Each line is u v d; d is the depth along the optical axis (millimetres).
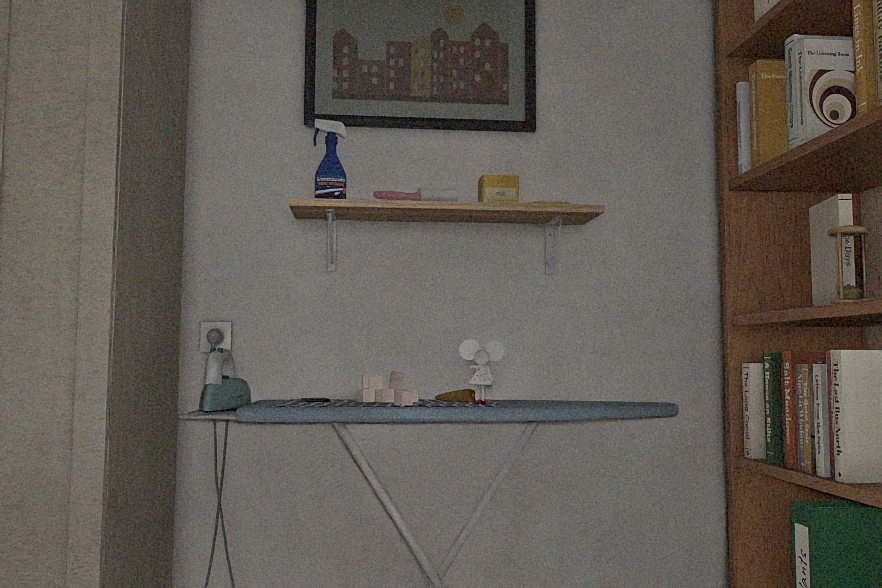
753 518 1508
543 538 2123
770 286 1550
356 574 2070
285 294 2113
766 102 1486
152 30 1764
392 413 1683
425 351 2135
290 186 2139
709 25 2292
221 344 2078
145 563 1761
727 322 1536
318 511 2074
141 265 1700
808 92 1305
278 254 2120
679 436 2182
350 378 2111
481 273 2168
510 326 2163
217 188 2120
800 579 1269
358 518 2082
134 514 1671
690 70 2275
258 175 2133
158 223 1835
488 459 2127
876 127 1140
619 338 2189
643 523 2152
